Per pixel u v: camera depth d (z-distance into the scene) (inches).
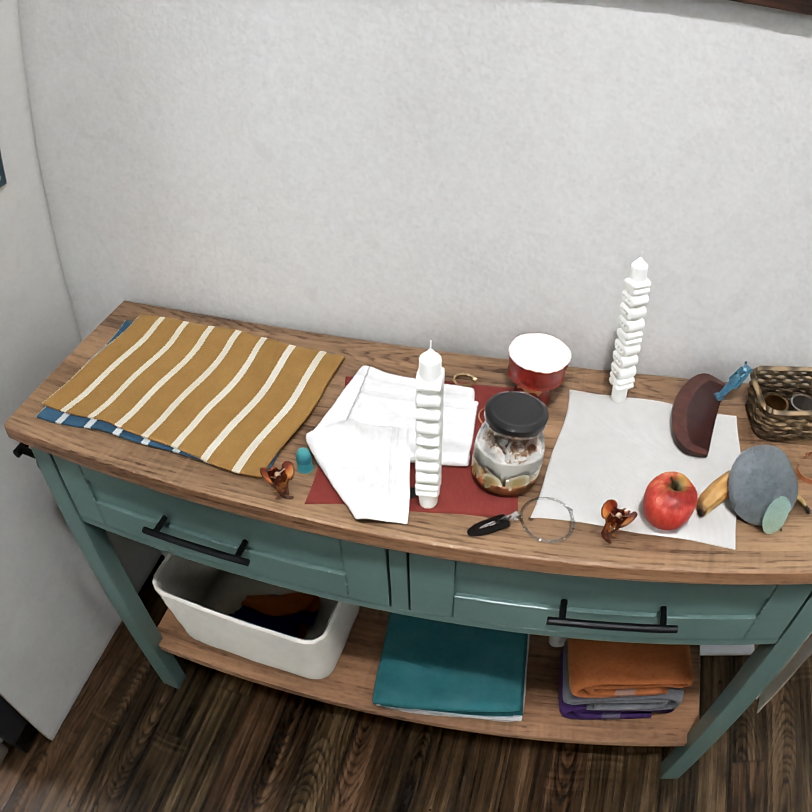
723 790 38.85
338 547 31.50
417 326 42.19
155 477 31.11
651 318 38.64
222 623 42.74
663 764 41.73
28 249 42.72
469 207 37.90
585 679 39.36
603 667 39.72
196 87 37.92
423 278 40.55
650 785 40.72
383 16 34.00
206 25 36.04
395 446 32.99
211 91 37.85
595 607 30.51
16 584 40.12
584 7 31.73
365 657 47.05
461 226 38.53
